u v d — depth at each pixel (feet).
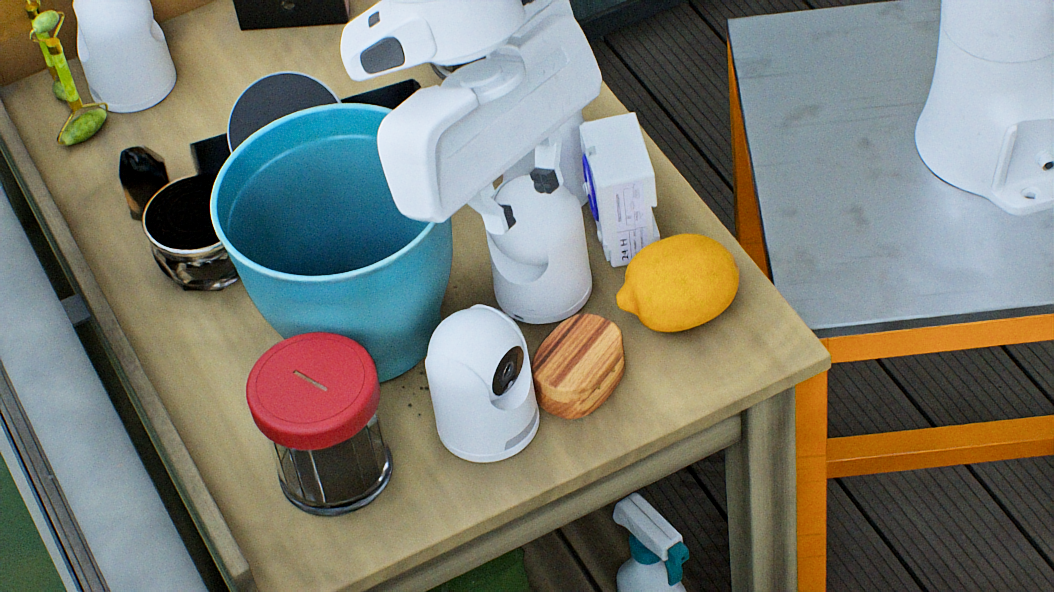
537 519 5.579
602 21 10.249
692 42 10.467
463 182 5.008
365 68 4.942
